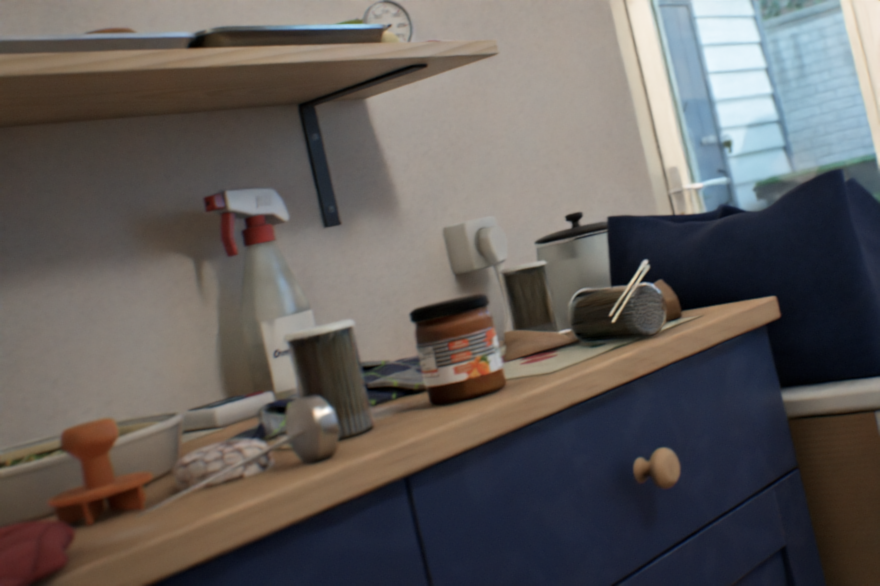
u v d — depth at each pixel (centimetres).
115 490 83.5
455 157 176.2
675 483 116.3
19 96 111.3
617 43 213.5
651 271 148.6
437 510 92.6
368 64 137.1
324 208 155.2
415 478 91.5
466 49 146.8
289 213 151.3
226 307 141.7
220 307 141.0
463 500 94.8
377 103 166.4
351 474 85.2
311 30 131.7
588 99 203.7
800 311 139.1
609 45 211.5
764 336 133.9
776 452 131.2
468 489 95.5
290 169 152.8
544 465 102.7
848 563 136.7
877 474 133.8
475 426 95.4
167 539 73.7
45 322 124.7
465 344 104.1
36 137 127.9
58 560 67.0
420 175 170.1
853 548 136.2
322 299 152.6
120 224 133.3
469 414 95.6
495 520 97.1
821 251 138.2
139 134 137.3
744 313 129.0
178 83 122.6
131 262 133.5
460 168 176.6
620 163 207.2
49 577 68.3
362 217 160.4
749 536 124.1
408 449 89.7
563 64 200.3
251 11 152.9
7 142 125.4
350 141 161.3
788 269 139.1
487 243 169.0
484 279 175.9
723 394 125.5
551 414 105.2
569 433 105.9
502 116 186.0
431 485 92.6
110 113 131.0
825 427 136.7
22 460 104.7
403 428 96.1
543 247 167.2
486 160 181.2
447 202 173.1
